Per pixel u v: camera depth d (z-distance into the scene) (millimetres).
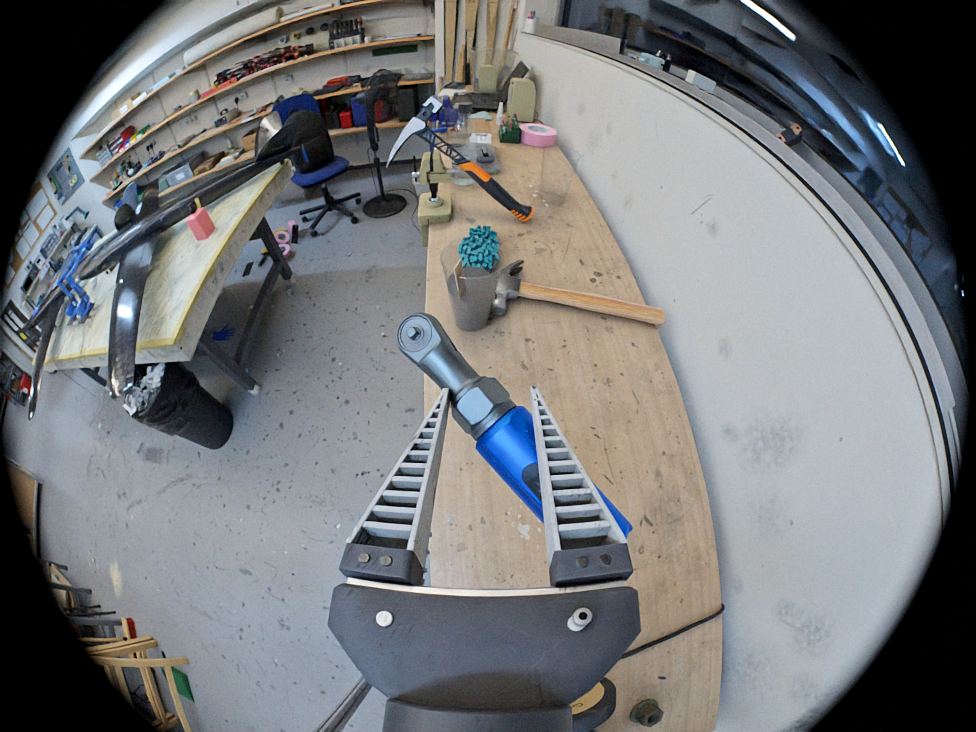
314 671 879
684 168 443
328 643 971
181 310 781
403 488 142
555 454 151
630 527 178
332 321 1795
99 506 967
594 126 746
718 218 395
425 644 73
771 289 315
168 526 1082
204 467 1296
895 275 113
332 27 1277
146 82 877
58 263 1150
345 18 1325
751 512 344
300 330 1755
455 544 370
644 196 597
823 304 228
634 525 386
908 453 99
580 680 59
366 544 119
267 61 1308
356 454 1430
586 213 724
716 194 384
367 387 1602
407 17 1444
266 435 1430
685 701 231
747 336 374
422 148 2665
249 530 1182
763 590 274
